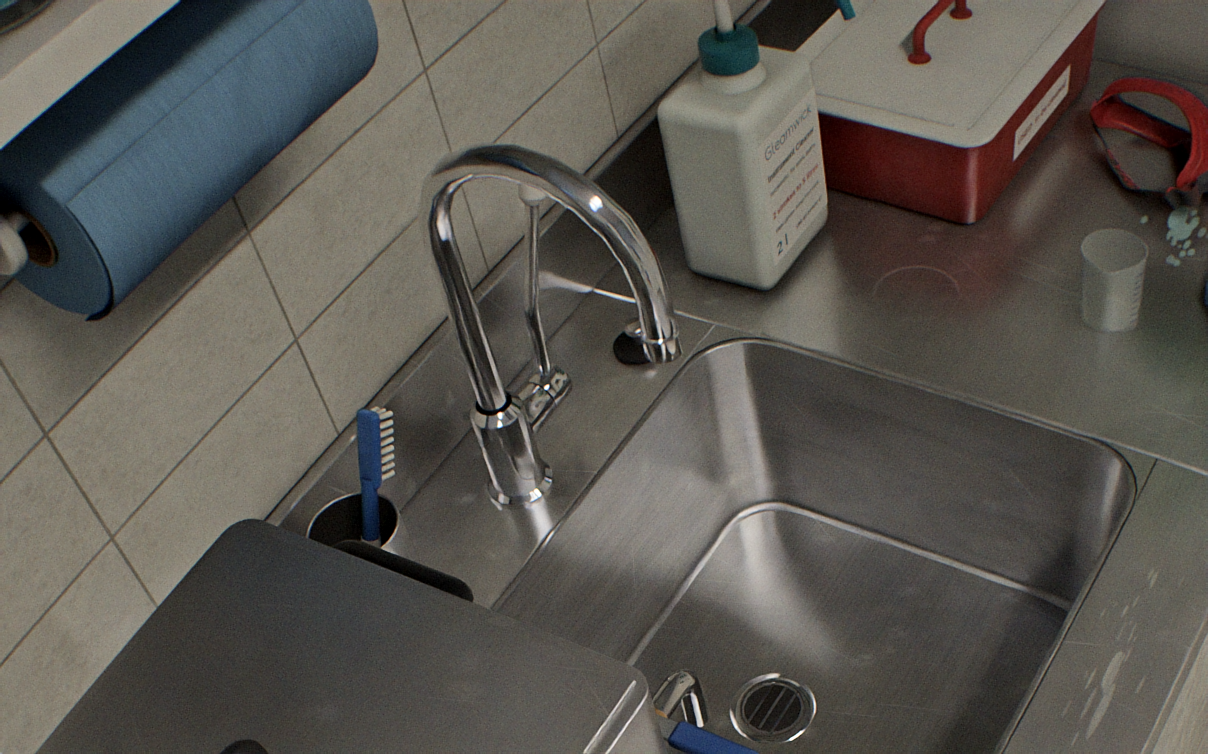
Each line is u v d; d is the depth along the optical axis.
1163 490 1.094
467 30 1.064
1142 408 1.142
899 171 1.278
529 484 1.184
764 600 1.344
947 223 1.301
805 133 1.214
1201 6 1.299
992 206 1.305
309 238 1.019
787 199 1.232
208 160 0.741
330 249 1.042
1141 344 1.180
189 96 0.722
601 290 1.326
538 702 0.707
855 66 1.288
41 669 0.961
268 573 0.784
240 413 1.032
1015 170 1.310
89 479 0.936
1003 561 1.294
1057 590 1.283
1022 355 1.195
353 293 1.081
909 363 1.210
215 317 0.974
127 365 0.925
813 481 1.356
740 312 1.278
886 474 1.295
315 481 1.112
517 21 1.107
